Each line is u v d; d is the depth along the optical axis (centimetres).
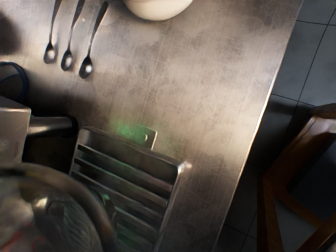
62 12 34.3
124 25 30.8
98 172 30.4
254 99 25.6
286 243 103.2
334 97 95.0
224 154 26.9
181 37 28.2
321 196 75.9
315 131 84.7
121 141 29.3
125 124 31.3
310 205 77.1
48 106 35.8
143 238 28.8
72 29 32.7
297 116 99.9
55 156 35.7
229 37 26.3
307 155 85.9
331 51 94.8
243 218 109.2
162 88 29.3
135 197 30.6
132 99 30.8
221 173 27.1
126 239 31.4
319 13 95.8
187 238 28.9
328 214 75.5
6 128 22.1
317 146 84.6
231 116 26.5
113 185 31.7
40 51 36.1
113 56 31.5
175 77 28.6
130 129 31.0
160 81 29.3
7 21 38.0
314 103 97.5
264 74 25.2
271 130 103.7
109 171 31.9
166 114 29.2
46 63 35.0
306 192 77.4
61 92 34.8
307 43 97.5
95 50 32.5
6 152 22.9
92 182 30.8
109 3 31.5
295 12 23.9
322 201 75.9
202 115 27.6
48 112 35.9
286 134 101.7
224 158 26.9
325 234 30.4
